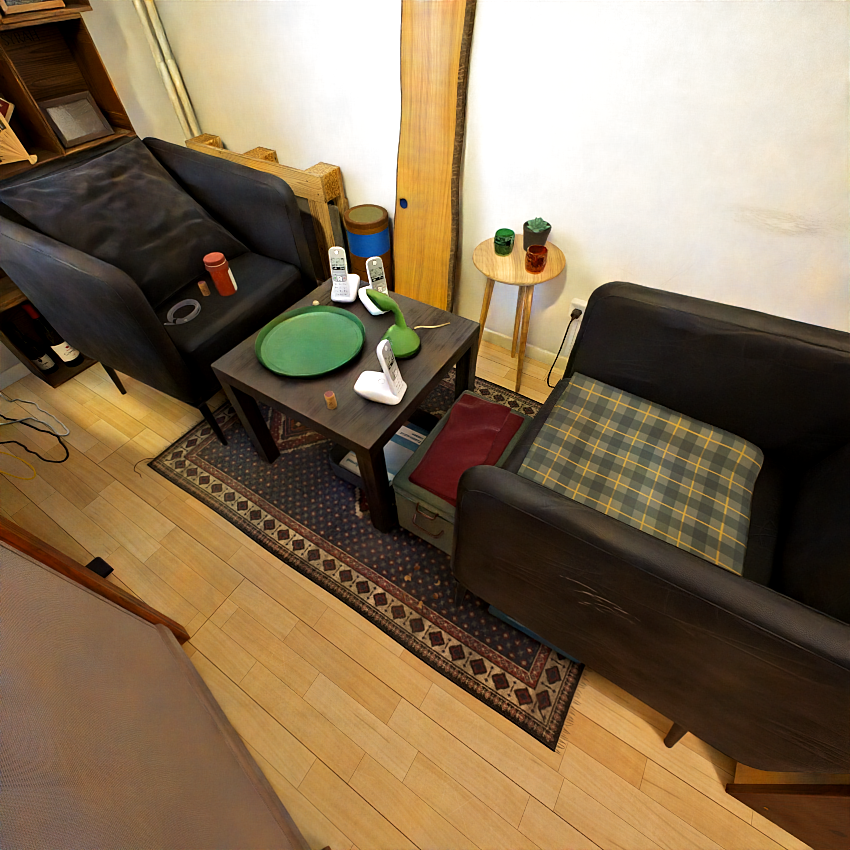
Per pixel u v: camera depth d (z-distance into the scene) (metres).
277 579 1.266
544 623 0.847
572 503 0.616
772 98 0.979
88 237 1.307
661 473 0.949
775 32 0.914
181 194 1.506
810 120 0.970
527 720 1.035
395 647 1.145
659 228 1.276
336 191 1.741
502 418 1.244
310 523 1.373
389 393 1.056
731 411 0.996
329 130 1.664
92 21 1.583
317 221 1.806
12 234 1.146
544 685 1.079
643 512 0.890
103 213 1.339
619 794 0.949
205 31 1.671
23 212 1.258
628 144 1.181
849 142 0.961
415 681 1.094
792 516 0.911
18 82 1.352
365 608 1.206
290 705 1.066
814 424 0.913
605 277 1.461
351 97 1.526
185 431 1.629
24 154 1.443
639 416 1.029
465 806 0.941
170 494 1.457
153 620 1.018
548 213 1.422
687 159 1.134
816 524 0.823
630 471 0.953
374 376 1.085
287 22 1.472
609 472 0.952
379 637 1.161
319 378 1.148
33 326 1.788
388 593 1.230
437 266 1.649
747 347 0.885
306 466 1.513
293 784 0.970
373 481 1.108
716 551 0.835
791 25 0.897
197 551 1.326
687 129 1.094
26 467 1.538
